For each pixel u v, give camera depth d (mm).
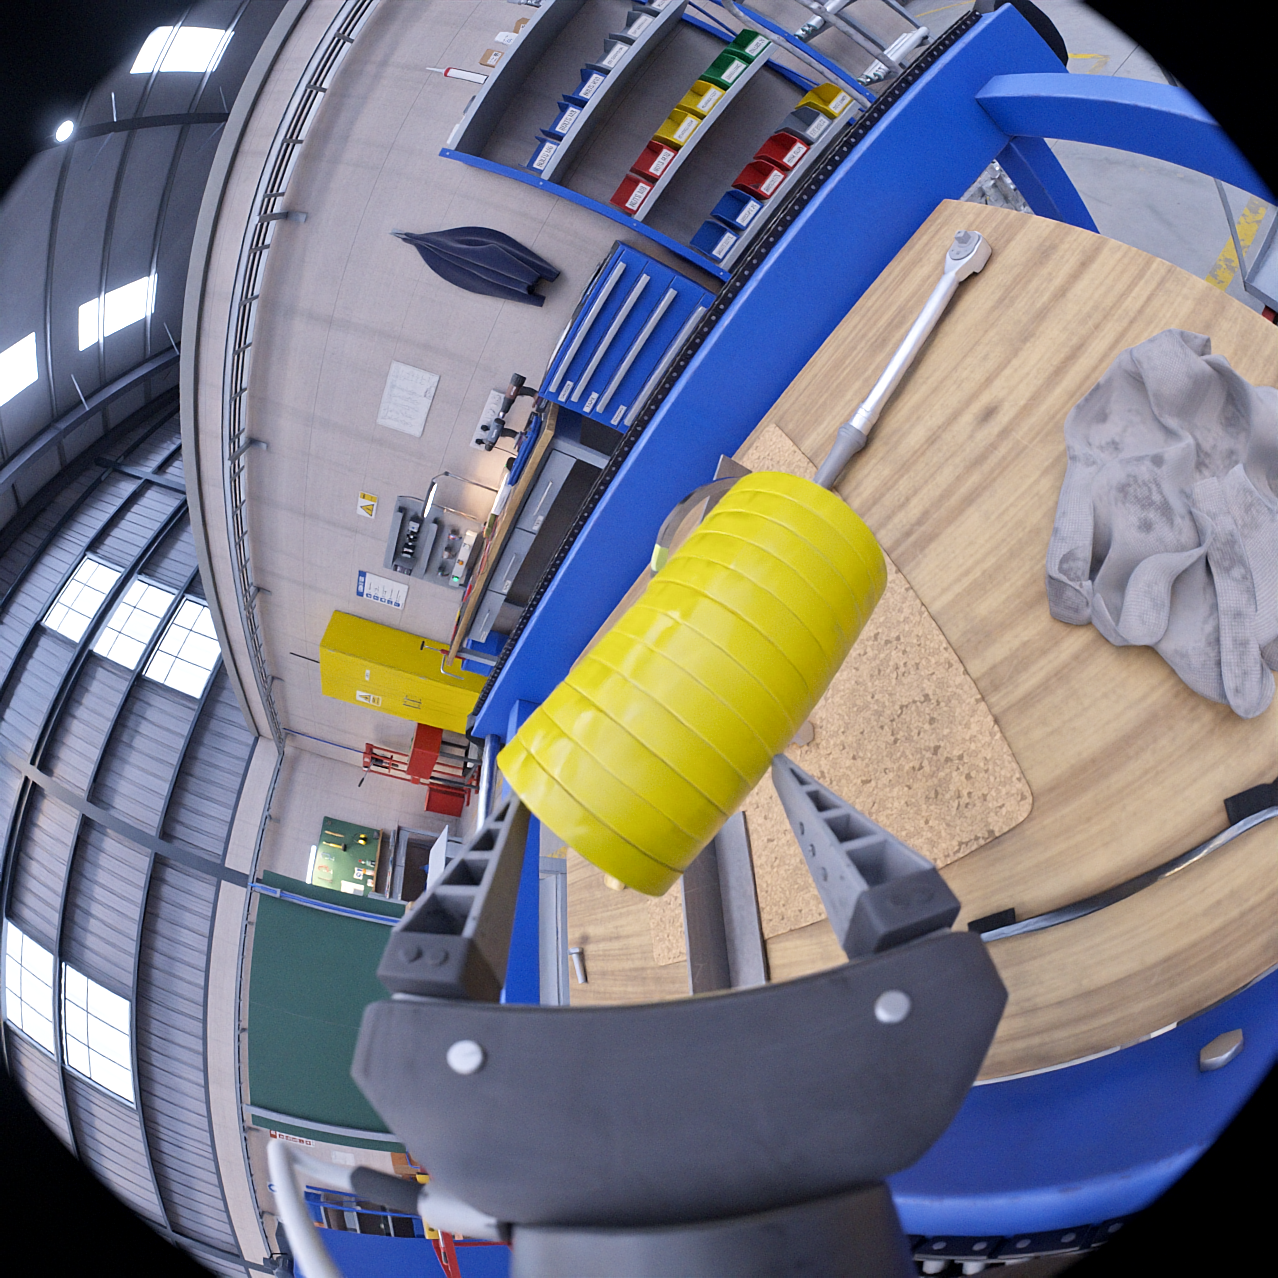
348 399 2141
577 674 149
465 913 95
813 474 379
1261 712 57
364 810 5483
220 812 4317
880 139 230
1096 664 148
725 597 138
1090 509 143
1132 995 70
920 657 246
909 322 302
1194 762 89
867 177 268
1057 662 168
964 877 178
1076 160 444
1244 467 66
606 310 1501
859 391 349
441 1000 68
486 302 1874
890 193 277
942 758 213
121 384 4648
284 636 3622
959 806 194
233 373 1649
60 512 3979
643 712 129
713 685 130
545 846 2805
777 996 57
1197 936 55
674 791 124
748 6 614
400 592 3343
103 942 2038
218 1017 2559
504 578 2421
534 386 2270
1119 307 126
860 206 295
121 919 2452
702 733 127
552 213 1558
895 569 279
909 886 77
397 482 2624
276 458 2316
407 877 5257
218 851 4007
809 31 622
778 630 135
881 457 313
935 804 208
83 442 4411
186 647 5130
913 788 224
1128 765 120
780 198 1265
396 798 5853
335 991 1373
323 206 1257
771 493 154
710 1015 56
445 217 1487
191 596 5474
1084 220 218
